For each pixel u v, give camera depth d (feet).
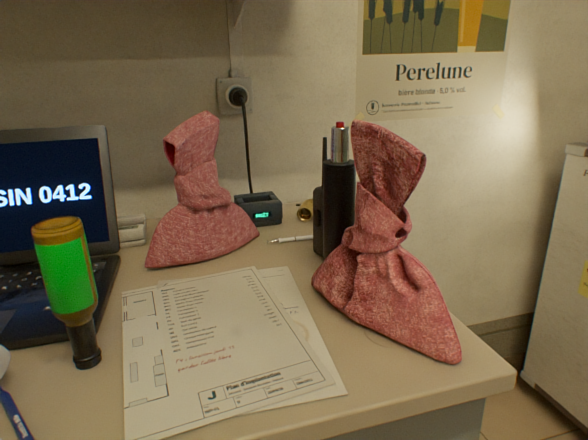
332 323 1.797
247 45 2.931
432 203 3.784
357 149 1.727
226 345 1.658
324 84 3.167
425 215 3.806
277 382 1.459
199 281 2.155
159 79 2.850
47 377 1.528
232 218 2.476
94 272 2.202
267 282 2.134
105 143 2.375
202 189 2.274
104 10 2.638
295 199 3.408
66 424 1.323
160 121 2.939
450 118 3.552
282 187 3.344
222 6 2.810
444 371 1.503
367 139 1.662
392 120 3.414
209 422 1.303
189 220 2.303
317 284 1.974
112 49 2.718
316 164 3.359
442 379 1.466
